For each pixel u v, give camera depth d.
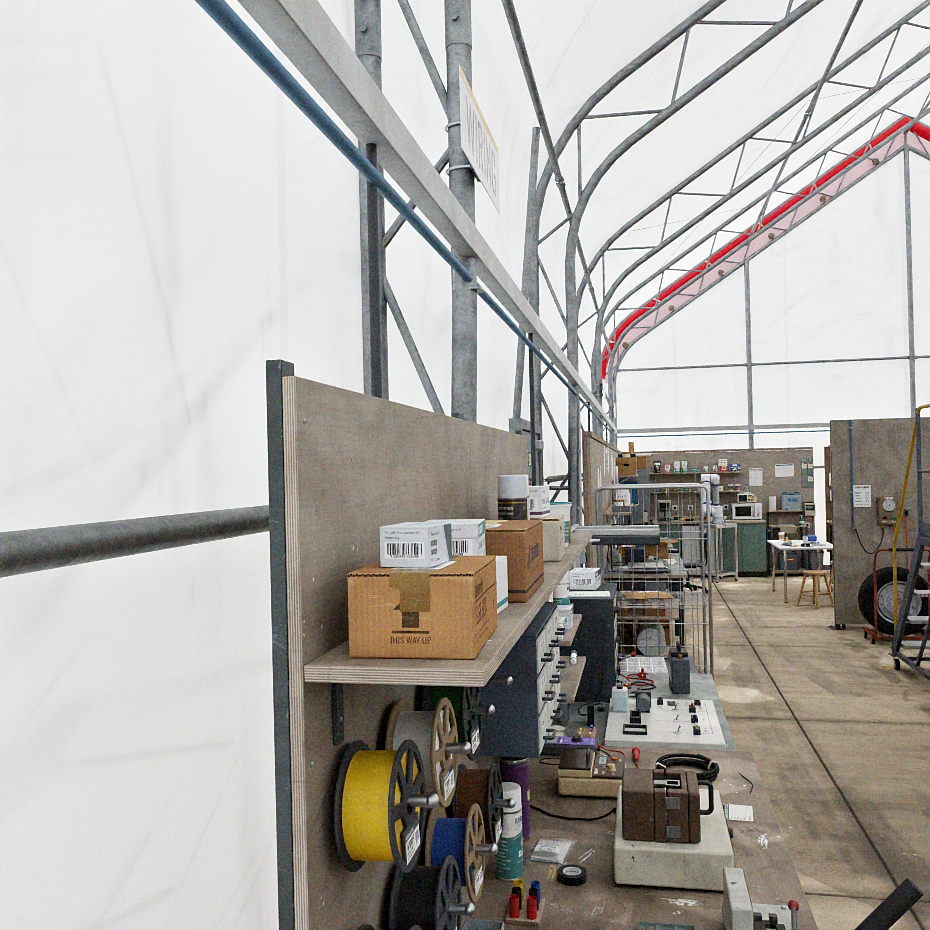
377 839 1.019
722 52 6.851
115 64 1.296
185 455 1.473
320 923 1.009
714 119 8.270
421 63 3.170
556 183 6.080
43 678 1.110
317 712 1.017
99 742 1.220
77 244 1.198
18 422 1.083
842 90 10.320
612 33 5.417
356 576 1.005
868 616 8.686
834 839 4.166
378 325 1.516
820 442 14.577
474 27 3.870
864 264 14.436
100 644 1.228
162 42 1.426
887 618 8.689
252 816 1.685
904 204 14.313
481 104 4.268
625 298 13.315
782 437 14.698
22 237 1.091
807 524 14.188
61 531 0.975
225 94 1.642
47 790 1.112
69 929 1.146
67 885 1.145
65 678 1.152
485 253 2.443
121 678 1.275
